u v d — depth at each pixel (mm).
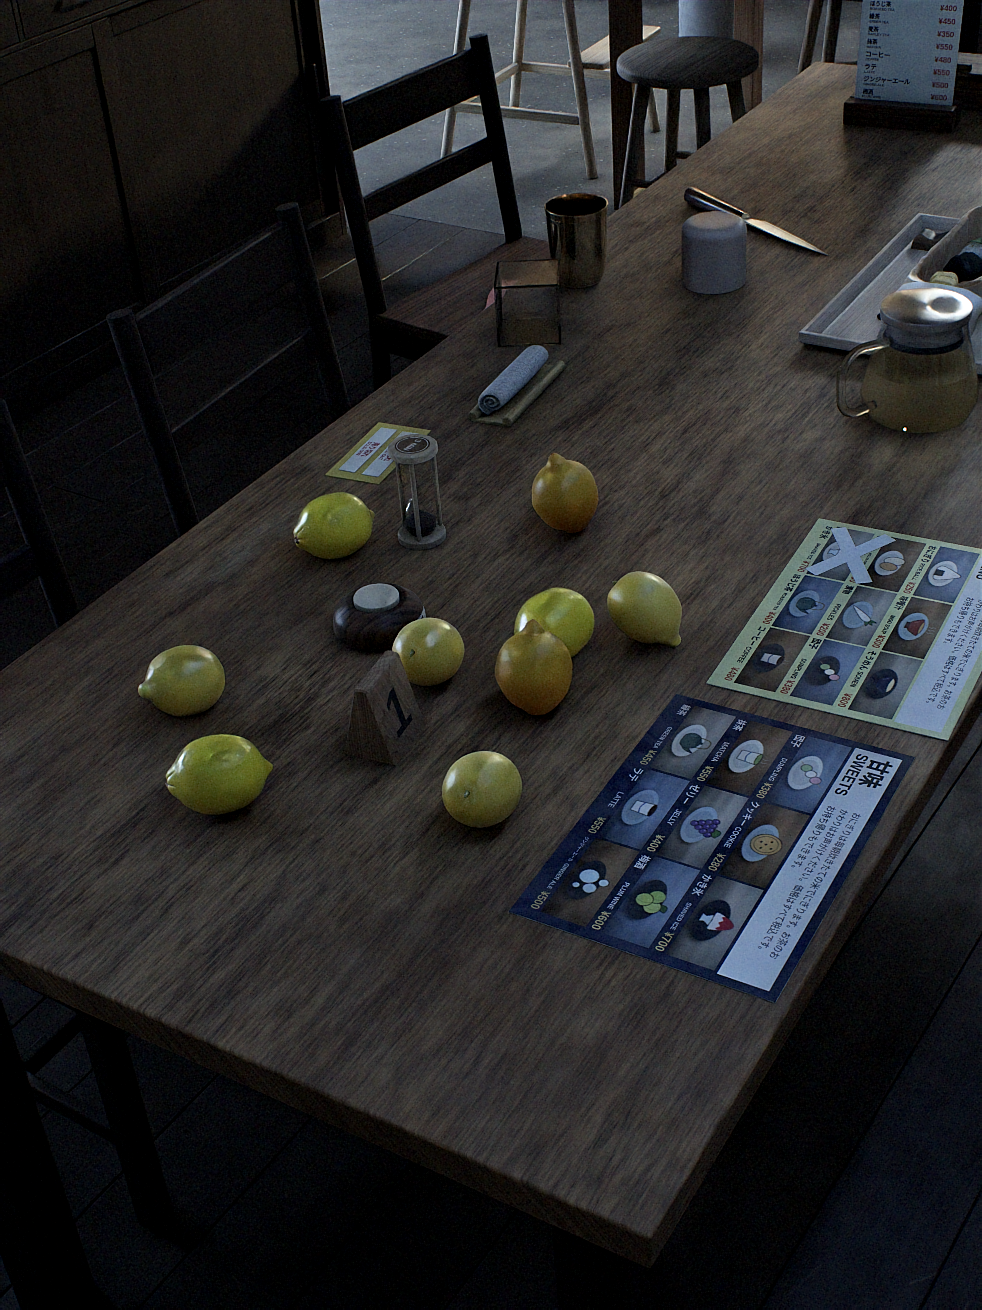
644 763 1418
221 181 3798
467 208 4258
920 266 2049
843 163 2503
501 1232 1833
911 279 2144
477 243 4070
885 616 1564
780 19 5382
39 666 1596
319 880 1331
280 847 1366
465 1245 1822
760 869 1305
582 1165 1096
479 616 1612
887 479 1764
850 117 2625
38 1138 1659
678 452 1840
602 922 1271
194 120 3678
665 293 2176
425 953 1259
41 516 1942
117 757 1475
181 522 2183
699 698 1485
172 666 1481
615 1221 1061
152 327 2096
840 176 2462
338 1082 1166
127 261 3606
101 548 3047
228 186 3821
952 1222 1803
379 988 1234
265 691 1539
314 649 1587
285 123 3921
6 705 1549
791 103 2734
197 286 2158
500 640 1578
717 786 1388
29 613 2890
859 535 1679
